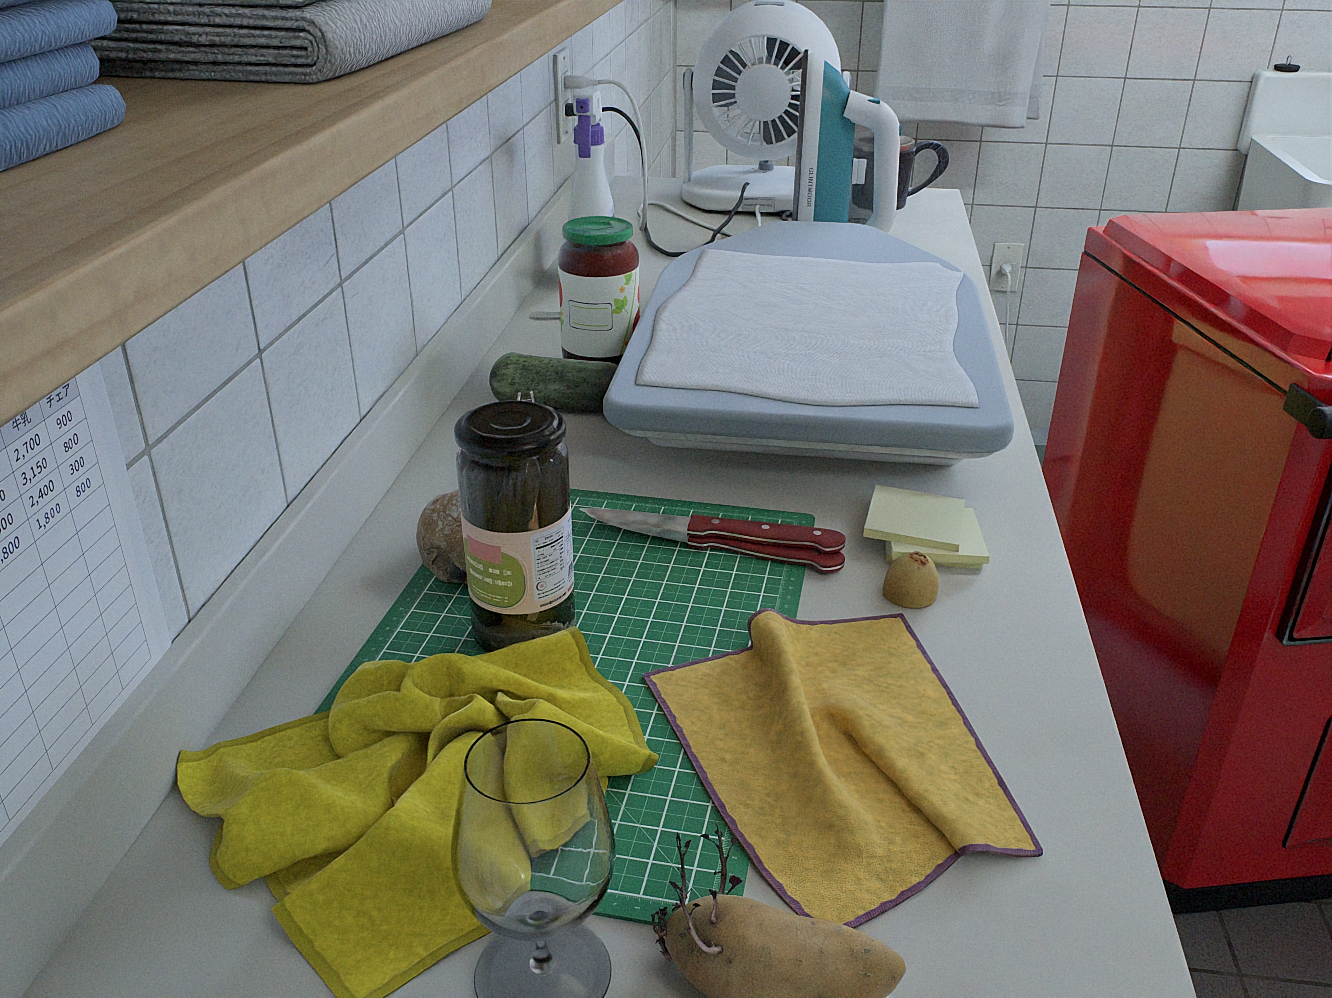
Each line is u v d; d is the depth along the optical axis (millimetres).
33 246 213
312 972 595
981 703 783
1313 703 1516
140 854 663
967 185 2792
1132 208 2765
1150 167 2714
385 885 628
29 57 265
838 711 754
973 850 654
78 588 623
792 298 1246
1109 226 1748
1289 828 1632
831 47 1715
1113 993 586
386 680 768
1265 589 1423
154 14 347
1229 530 1466
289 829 650
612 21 1973
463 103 404
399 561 933
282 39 347
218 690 754
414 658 818
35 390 194
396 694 716
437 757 687
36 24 261
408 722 716
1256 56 2569
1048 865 659
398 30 382
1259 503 1402
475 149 1271
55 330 198
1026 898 639
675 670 804
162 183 252
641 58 2287
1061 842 674
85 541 626
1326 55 2549
